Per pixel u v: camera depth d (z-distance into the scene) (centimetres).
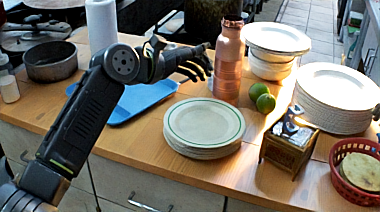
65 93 100.4
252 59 105.9
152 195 86.7
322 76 96.7
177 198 83.6
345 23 345.4
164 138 85.5
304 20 406.0
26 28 139.1
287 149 71.3
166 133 80.9
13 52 130.8
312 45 346.4
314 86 91.9
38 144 94.5
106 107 52.4
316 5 460.0
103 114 52.0
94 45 109.4
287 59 101.5
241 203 76.1
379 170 71.8
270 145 74.1
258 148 83.4
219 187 73.9
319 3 469.1
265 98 90.9
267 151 78.2
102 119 51.9
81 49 124.4
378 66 151.6
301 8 443.5
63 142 47.7
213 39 225.7
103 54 52.8
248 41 98.9
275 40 103.9
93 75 51.5
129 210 95.2
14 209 39.3
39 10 165.0
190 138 78.2
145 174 82.8
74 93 50.1
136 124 89.6
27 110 92.9
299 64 310.1
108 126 88.5
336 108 82.7
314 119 87.5
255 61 104.9
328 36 369.5
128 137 85.3
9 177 155.3
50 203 45.0
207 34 224.0
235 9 218.2
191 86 105.3
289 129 72.7
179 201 84.0
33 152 98.3
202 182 75.0
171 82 103.6
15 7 182.4
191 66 69.7
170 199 84.9
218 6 211.9
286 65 102.6
